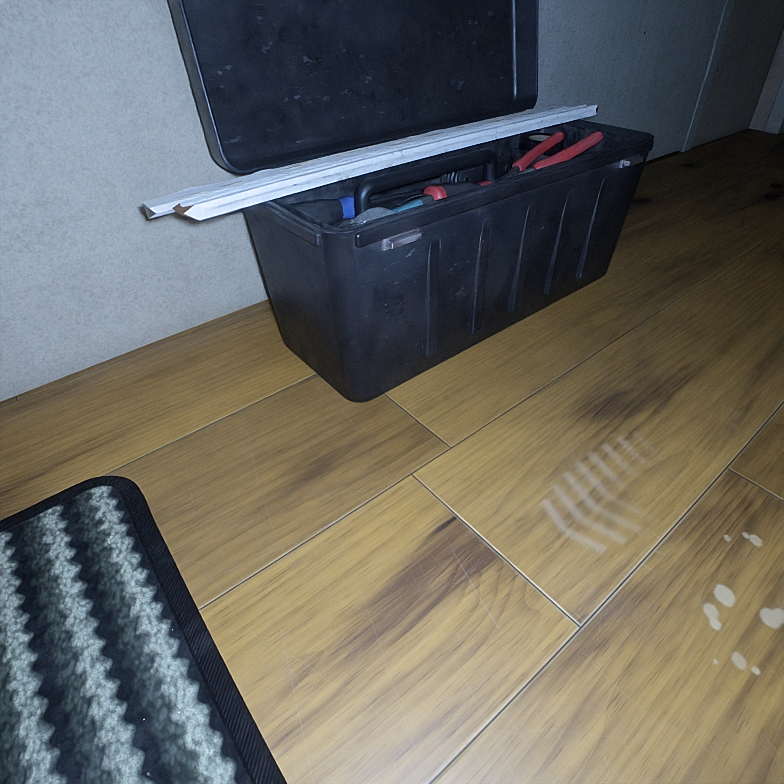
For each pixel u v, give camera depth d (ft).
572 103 2.981
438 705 1.007
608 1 2.734
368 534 1.334
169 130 1.726
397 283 1.499
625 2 2.826
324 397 1.778
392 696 1.023
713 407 1.681
